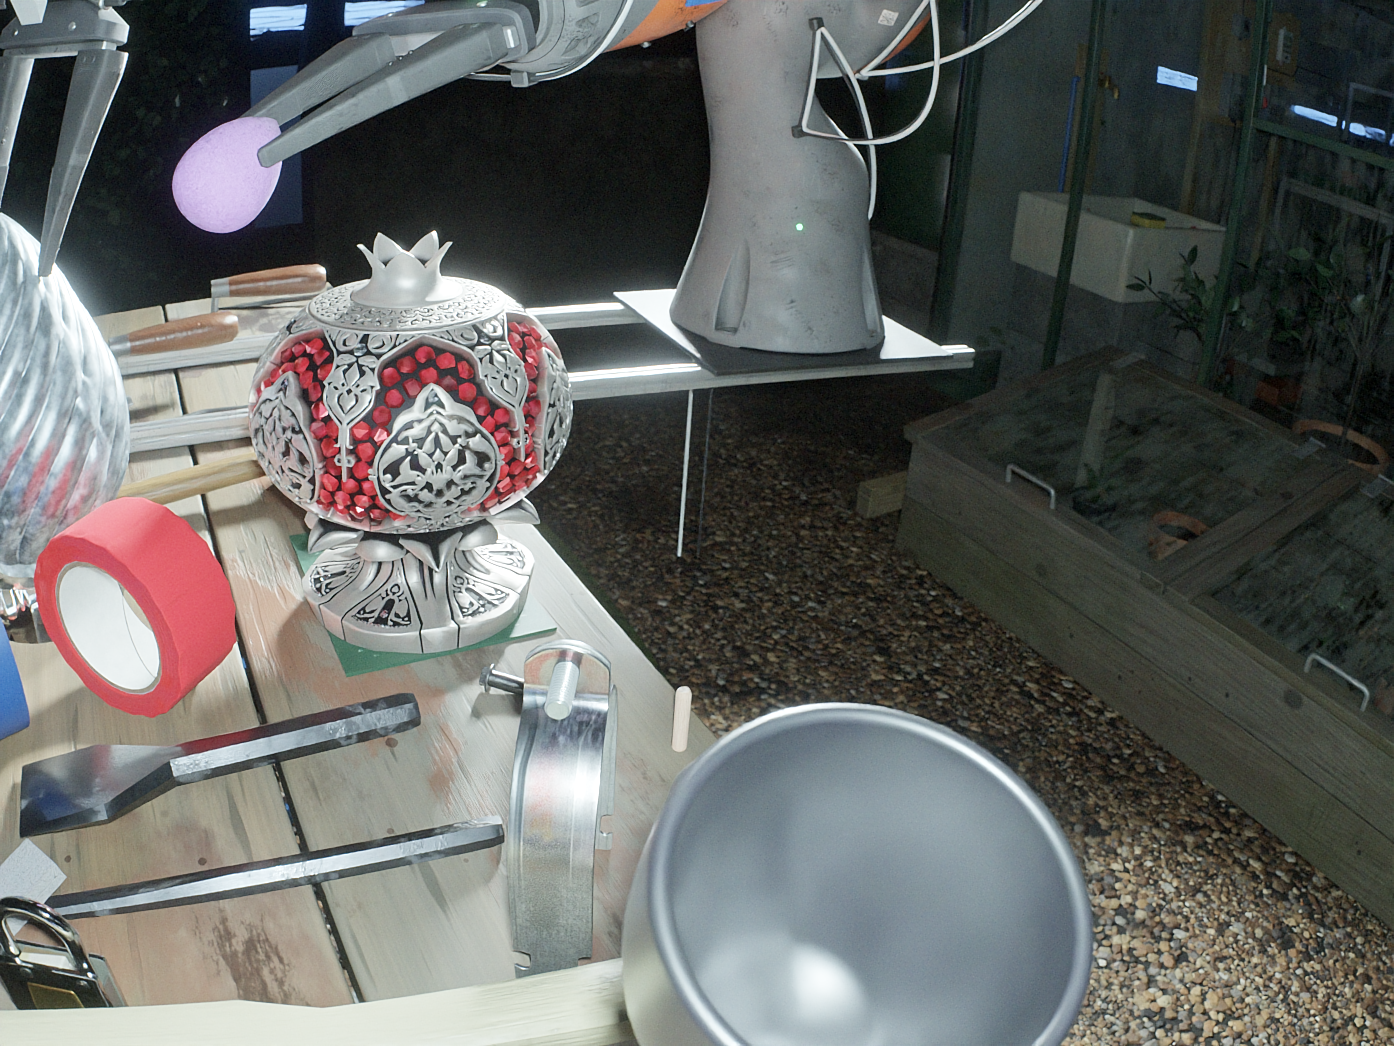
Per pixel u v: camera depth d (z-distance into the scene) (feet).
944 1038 0.742
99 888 1.403
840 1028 0.817
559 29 1.709
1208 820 5.083
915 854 0.803
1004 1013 0.692
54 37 1.582
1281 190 12.145
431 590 2.062
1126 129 11.184
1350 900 4.466
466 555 2.143
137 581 1.608
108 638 1.827
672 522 7.795
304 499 1.815
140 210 11.427
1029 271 10.082
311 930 1.398
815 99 3.293
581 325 3.927
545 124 12.914
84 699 1.802
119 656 1.820
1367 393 12.502
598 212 13.837
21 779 1.547
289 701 1.864
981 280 11.671
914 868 0.807
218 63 11.171
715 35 3.180
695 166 14.185
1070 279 9.487
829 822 0.816
